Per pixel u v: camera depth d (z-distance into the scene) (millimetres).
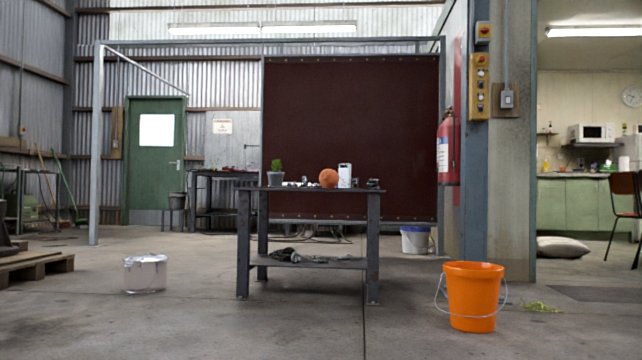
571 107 6513
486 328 1911
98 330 1863
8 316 2040
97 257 3828
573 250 4239
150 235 5728
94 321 1988
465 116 2586
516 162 3093
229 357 1588
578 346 1771
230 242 5114
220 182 7084
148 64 7234
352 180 2650
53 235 5519
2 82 6033
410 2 6774
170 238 5419
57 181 6191
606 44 5407
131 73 7268
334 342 1767
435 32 5209
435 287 2845
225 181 7080
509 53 3116
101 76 4608
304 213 4353
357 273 3290
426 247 4420
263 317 2099
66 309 2175
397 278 3124
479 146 2568
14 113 6250
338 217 4322
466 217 2565
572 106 6512
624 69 6431
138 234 5827
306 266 2486
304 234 6239
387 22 6911
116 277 2981
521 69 3106
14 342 1701
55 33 7048
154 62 7238
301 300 2441
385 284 2911
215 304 2322
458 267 2123
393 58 4312
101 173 7273
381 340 1801
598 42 5342
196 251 4313
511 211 3088
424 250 4429
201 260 3767
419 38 4294
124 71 7265
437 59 4274
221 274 3155
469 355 1650
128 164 7177
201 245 4788
